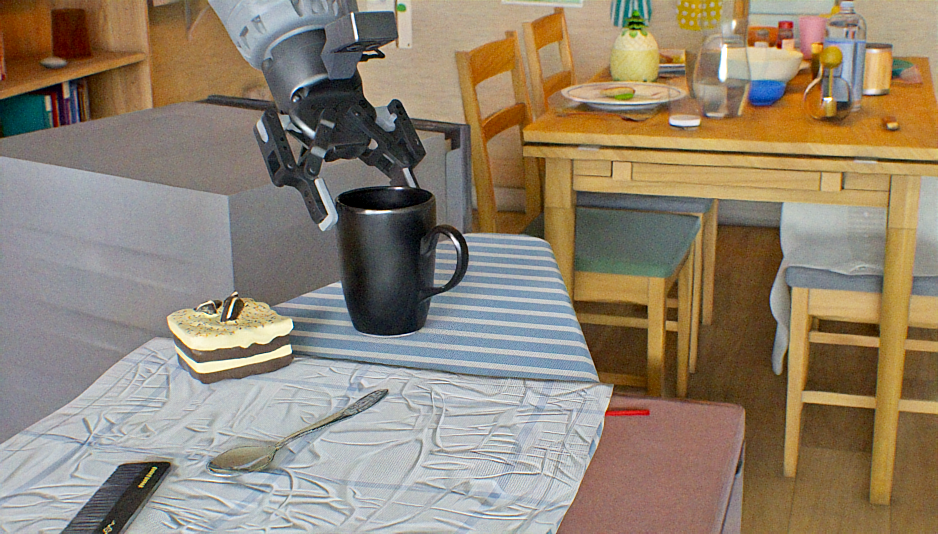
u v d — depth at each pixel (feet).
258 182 6.128
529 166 10.540
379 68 16.412
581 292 9.406
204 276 6.108
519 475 2.753
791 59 9.847
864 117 9.011
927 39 14.549
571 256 9.089
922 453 9.682
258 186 6.052
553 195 8.938
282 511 2.617
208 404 3.137
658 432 6.940
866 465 9.503
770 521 8.724
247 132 7.258
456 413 3.068
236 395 3.188
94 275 6.563
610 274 9.302
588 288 9.382
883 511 8.837
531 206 10.630
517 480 2.731
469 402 3.128
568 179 8.877
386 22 3.483
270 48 3.677
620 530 5.919
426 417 3.048
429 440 2.928
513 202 16.381
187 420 3.049
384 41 3.495
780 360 9.943
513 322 3.669
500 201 16.425
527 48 10.836
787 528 8.630
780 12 13.987
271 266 6.198
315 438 2.945
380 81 16.457
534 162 10.518
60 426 3.022
